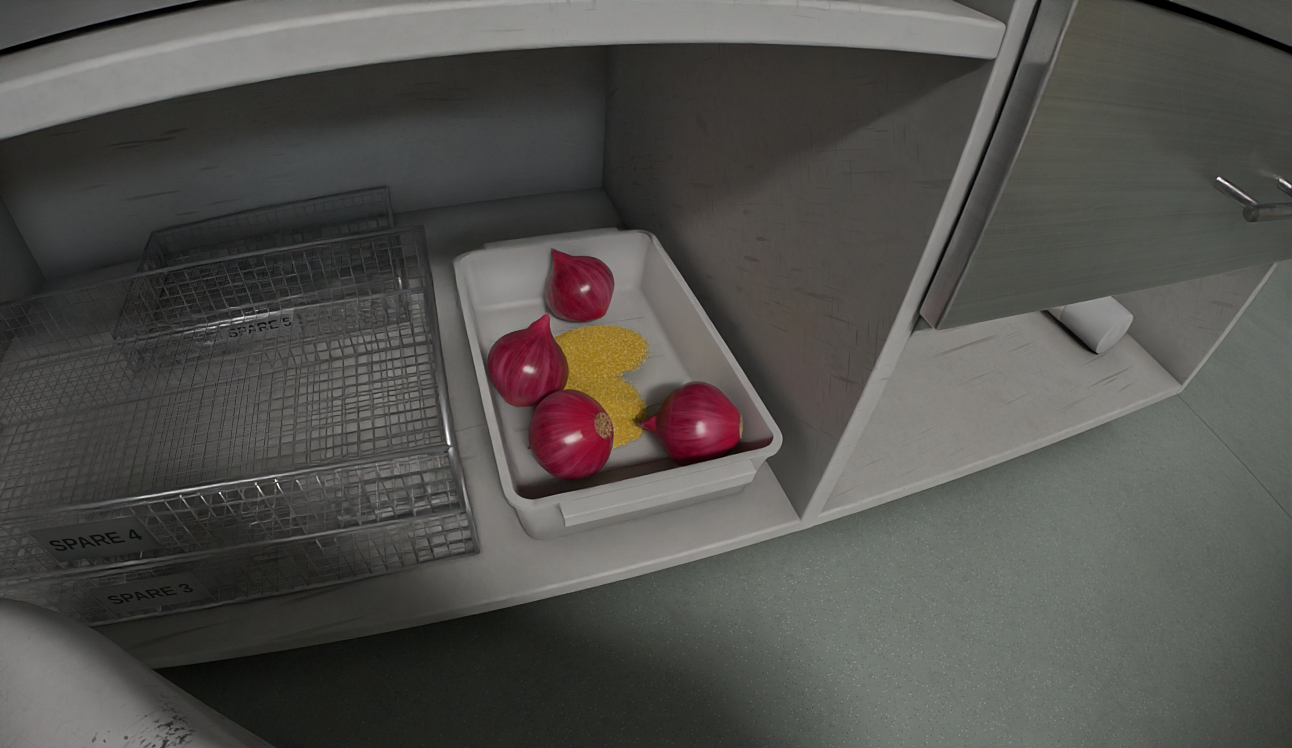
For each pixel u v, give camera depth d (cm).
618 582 57.4
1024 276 31.9
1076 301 35.8
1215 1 21.5
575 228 78.5
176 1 17.3
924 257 31.3
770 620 55.0
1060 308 68.2
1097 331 64.0
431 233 76.5
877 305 35.8
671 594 56.7
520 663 51.2
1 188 58.1
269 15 16.3
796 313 44.9
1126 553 59.8
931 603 56.2
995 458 54.8
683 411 47.9
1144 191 30.1
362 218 79.0
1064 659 51.3
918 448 55.1
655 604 55.9
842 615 55.4
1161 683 48.5
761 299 49.5
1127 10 20.8
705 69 50.5
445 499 49.2
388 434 53.6
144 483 47.7
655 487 42.7
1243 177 32.7
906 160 30.9
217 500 47.3
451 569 44.8
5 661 13.4
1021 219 28.4
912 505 64.6
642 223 73.4
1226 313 56.6
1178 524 62.5
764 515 49.5
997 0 22.6
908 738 46.8
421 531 47.0
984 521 63.2
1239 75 25.5
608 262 66.6
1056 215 29.1
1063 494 65.9
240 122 65.0
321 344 61.3
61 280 67.9
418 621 42.5
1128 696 47.9
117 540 32.9
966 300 31.7
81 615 38.2
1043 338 68.2
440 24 17.3
